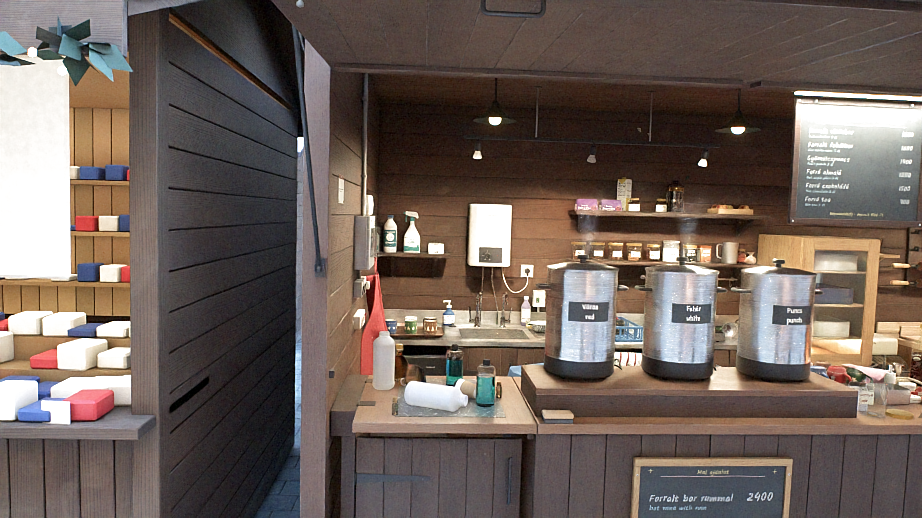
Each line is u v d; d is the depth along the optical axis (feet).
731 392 7.405
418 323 14.244
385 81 11.667
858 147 7.446
